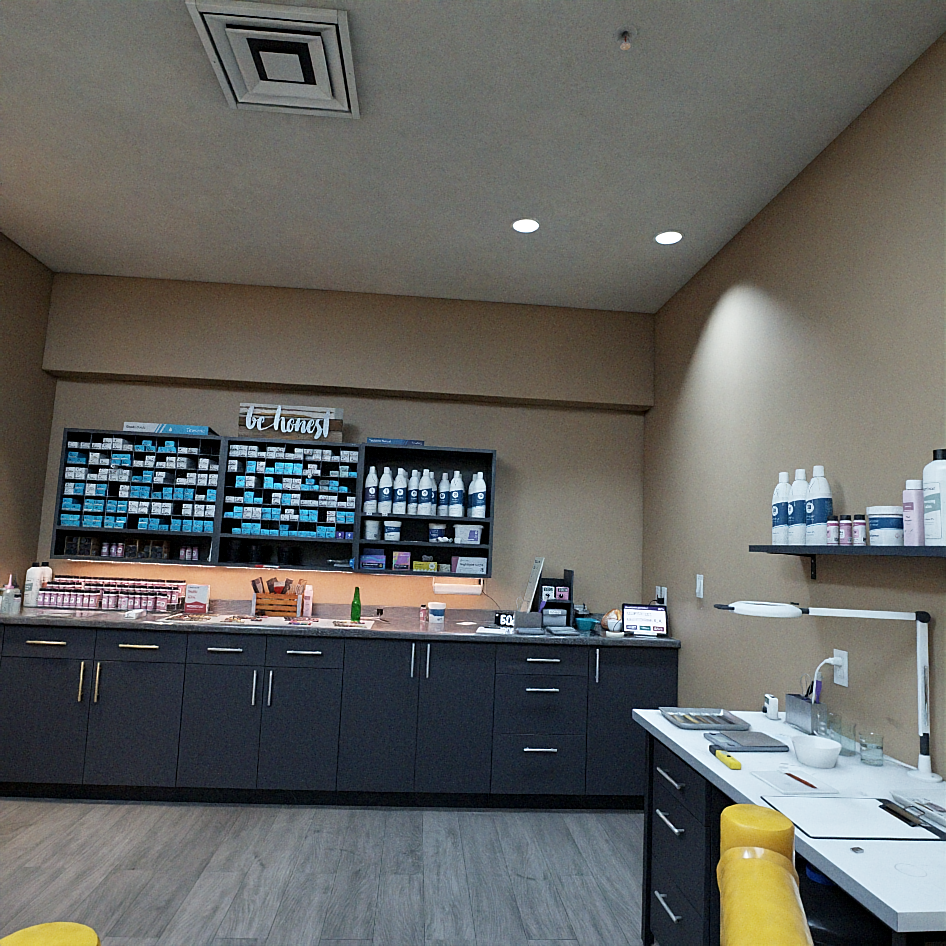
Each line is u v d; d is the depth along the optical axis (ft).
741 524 9.410
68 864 8.508
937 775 5.585
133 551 12.329
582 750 11.088
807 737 6.166
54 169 8.988
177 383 13.141
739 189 8.782
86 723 10.513
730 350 10.031
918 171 6.234
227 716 10.697
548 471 13.547
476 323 13.184
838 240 7.454
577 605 13.049
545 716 11.100
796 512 7.302
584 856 9.471
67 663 10.586
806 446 7.899
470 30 6.258
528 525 13.396
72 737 10.473
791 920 1.907
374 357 12.946
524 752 11.010
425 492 12.349
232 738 10.667
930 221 6.056
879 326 6.701
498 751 10.978
